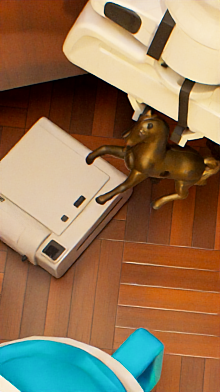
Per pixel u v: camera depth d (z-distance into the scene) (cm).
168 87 83.2
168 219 112.7
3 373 78.6
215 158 97.8
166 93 86.3
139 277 110.5
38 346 81.2
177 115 88.2
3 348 81.0
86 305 109.0
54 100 115.9
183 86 82.6
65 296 109.1
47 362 79.1
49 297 109.0
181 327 109.2
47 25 90.9
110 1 76.9
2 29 89.6
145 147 92.5
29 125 114.7
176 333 108.9
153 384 100.8
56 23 91.0
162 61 83.1
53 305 108.7
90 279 109.9
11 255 110.0
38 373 78.8
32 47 93.5
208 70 77.5
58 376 78.8
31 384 78.5
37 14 89.0
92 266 110.4
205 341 108.9
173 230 112.4
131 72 85.8
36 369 78.8
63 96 116.1
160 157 93.5
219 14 71.8
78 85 116.7
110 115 115.9
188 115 87.6
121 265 110.7
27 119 114.9
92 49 85.2
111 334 108.3
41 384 78.5
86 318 108.6
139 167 93.6
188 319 109.5
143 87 86.8
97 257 110.7
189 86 82.7
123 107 116.4
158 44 77.0
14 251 110.2
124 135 91.7
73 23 91.7
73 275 109.9
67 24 91.6
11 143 113.9
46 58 95.8
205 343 108.9
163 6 75.7
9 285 109.0
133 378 86.3
